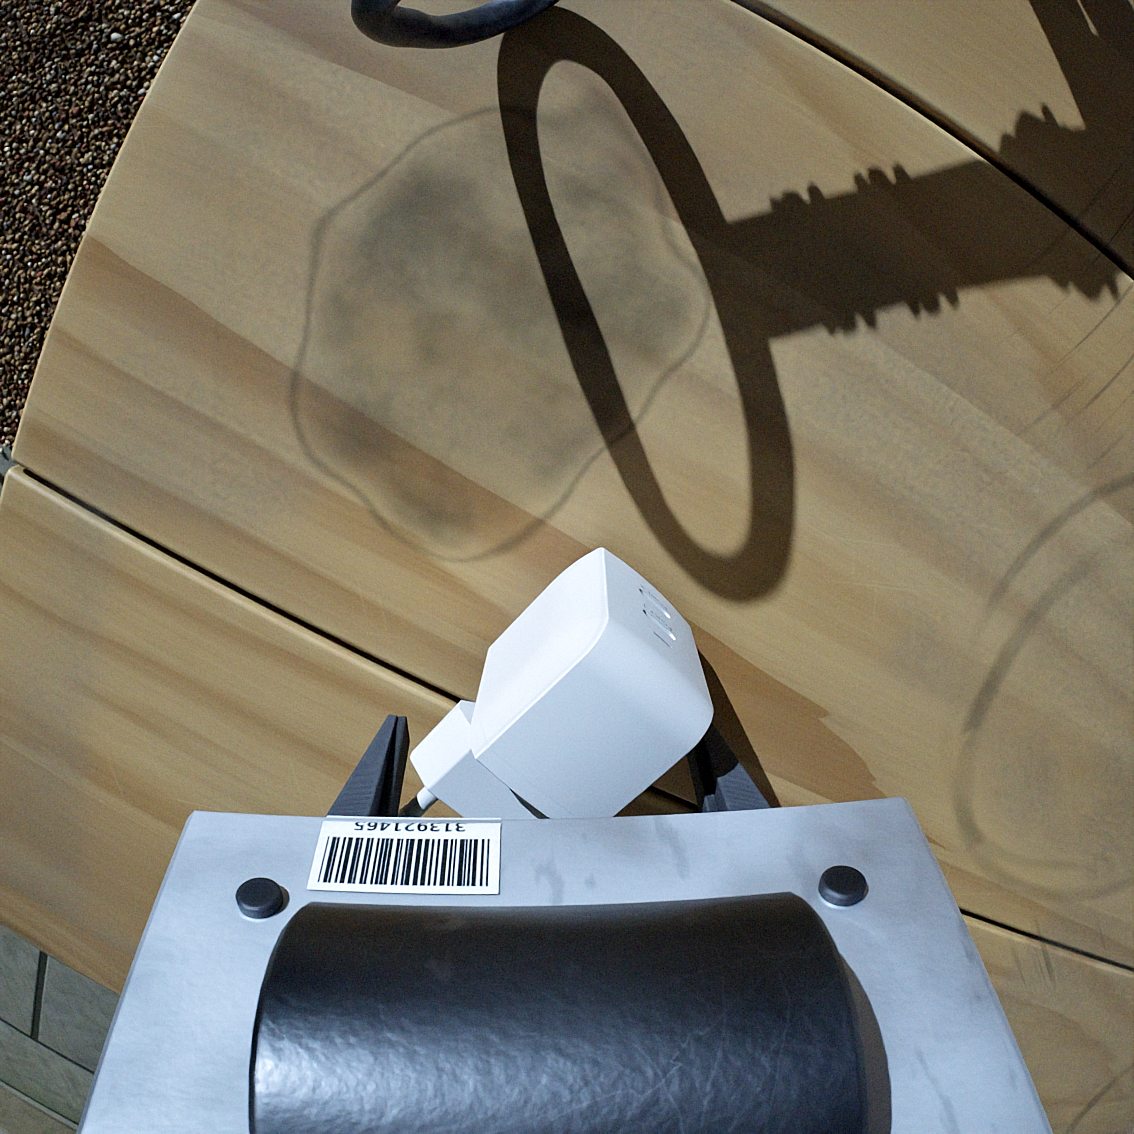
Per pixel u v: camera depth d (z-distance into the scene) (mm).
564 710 144
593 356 175
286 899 100
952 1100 73
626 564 182
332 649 196
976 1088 74
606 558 175
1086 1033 246
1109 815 213
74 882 222
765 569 189
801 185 163
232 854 107
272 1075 60
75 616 194
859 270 169
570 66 156
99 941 230
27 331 898
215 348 174
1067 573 190
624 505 185
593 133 161
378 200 165
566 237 168
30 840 217
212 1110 72
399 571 190
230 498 184
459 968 71
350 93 157
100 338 172
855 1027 65
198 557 189
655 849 110
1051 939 229
